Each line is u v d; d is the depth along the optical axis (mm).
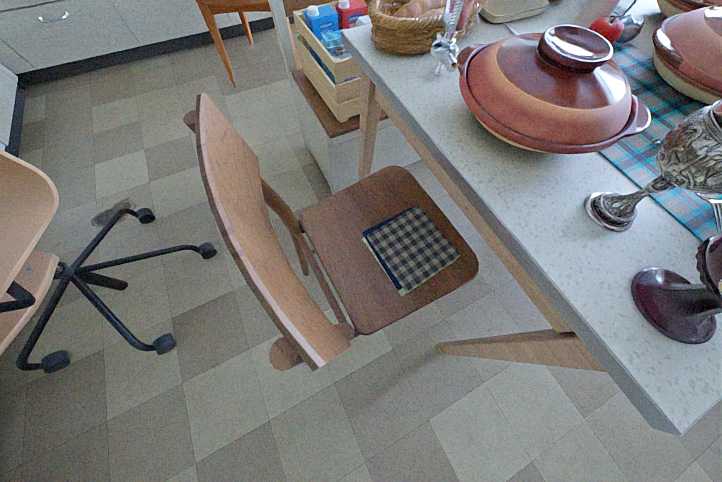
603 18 491
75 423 832
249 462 796
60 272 777
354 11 764
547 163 384
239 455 803
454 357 938
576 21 543
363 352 941
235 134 384
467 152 392
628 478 795
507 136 336
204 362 917
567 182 369
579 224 338
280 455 805
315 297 1027
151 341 945
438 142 400
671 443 836
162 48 1715
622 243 327
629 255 319
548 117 315
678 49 413
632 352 269
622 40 521
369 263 619
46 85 1577
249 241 263
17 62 1427
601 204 334
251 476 782
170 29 1604
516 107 326
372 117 693
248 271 221
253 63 1713
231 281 1050
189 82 1613
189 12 1579
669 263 315
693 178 236
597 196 352
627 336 277
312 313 285
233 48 1786
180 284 1041
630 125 333
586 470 802
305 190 1259
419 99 445
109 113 1476
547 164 384
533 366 929
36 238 561
